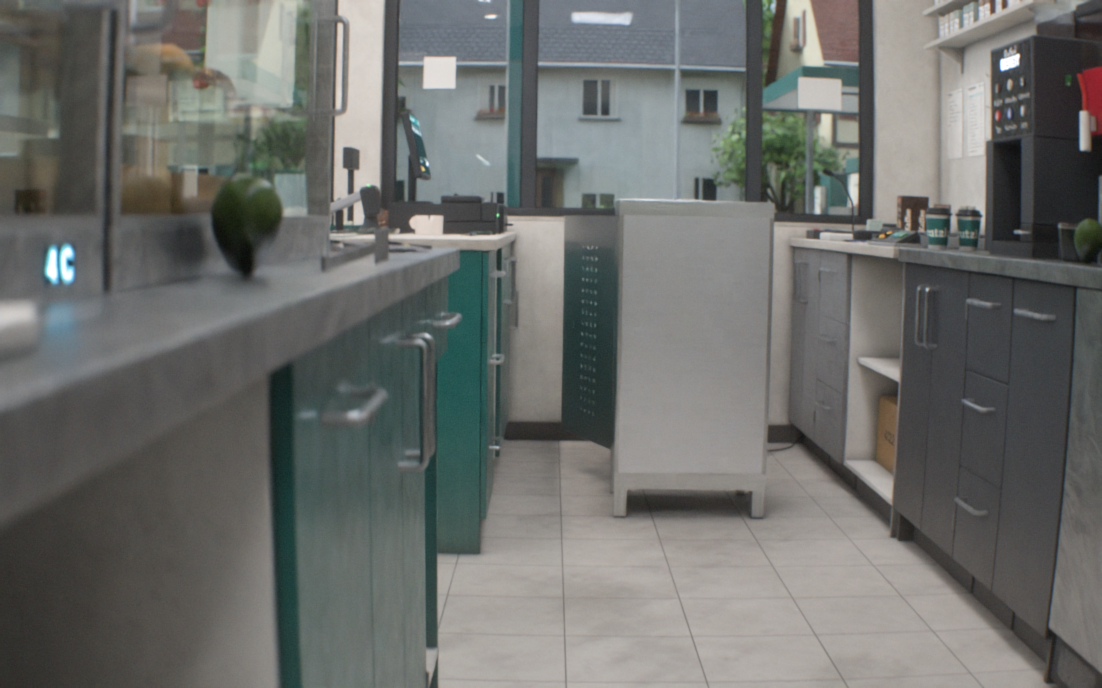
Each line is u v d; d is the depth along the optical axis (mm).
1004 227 3152
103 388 457
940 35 4802
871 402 4363
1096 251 2423
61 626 939
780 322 5355
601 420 4443
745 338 3935
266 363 743
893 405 4130
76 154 851
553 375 5394
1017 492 2645
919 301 3363
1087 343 2272
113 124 883
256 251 1142
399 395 1600
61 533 930
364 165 5304
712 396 3959
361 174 5309
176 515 927
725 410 3962
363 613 1289
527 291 5355
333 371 1102
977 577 2888
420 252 2006
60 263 786
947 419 3186
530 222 5323
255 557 930
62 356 477
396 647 1578
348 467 1191
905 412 3595
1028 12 3918
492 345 3779
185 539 929
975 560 2910
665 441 3979
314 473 1014
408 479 1715
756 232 3897
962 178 4958
